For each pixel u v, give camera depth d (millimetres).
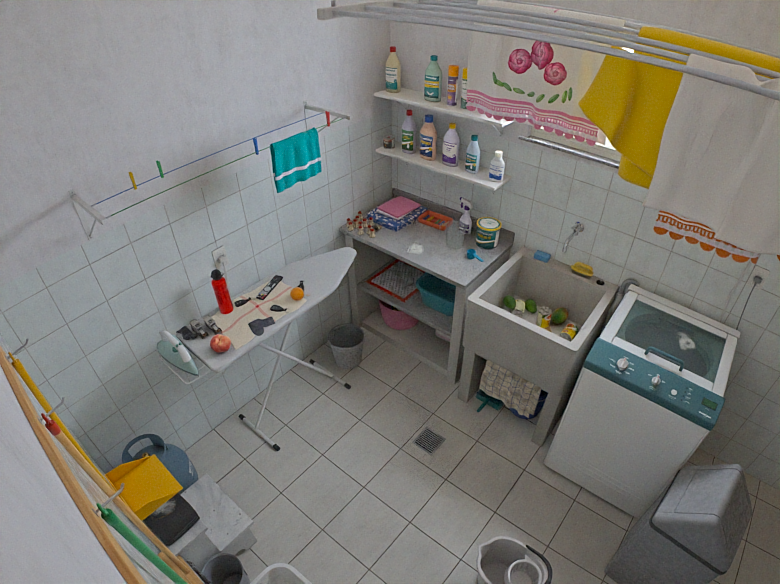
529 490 2503
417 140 2914
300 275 2595
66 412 1964
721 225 691
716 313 2187
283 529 2345
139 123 1738
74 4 1344
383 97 2655
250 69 2027
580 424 2239
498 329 2391
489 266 2680
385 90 2725
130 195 1838
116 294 1965
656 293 2371
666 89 814
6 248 1508
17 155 1417
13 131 1373
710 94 627
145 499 1651
